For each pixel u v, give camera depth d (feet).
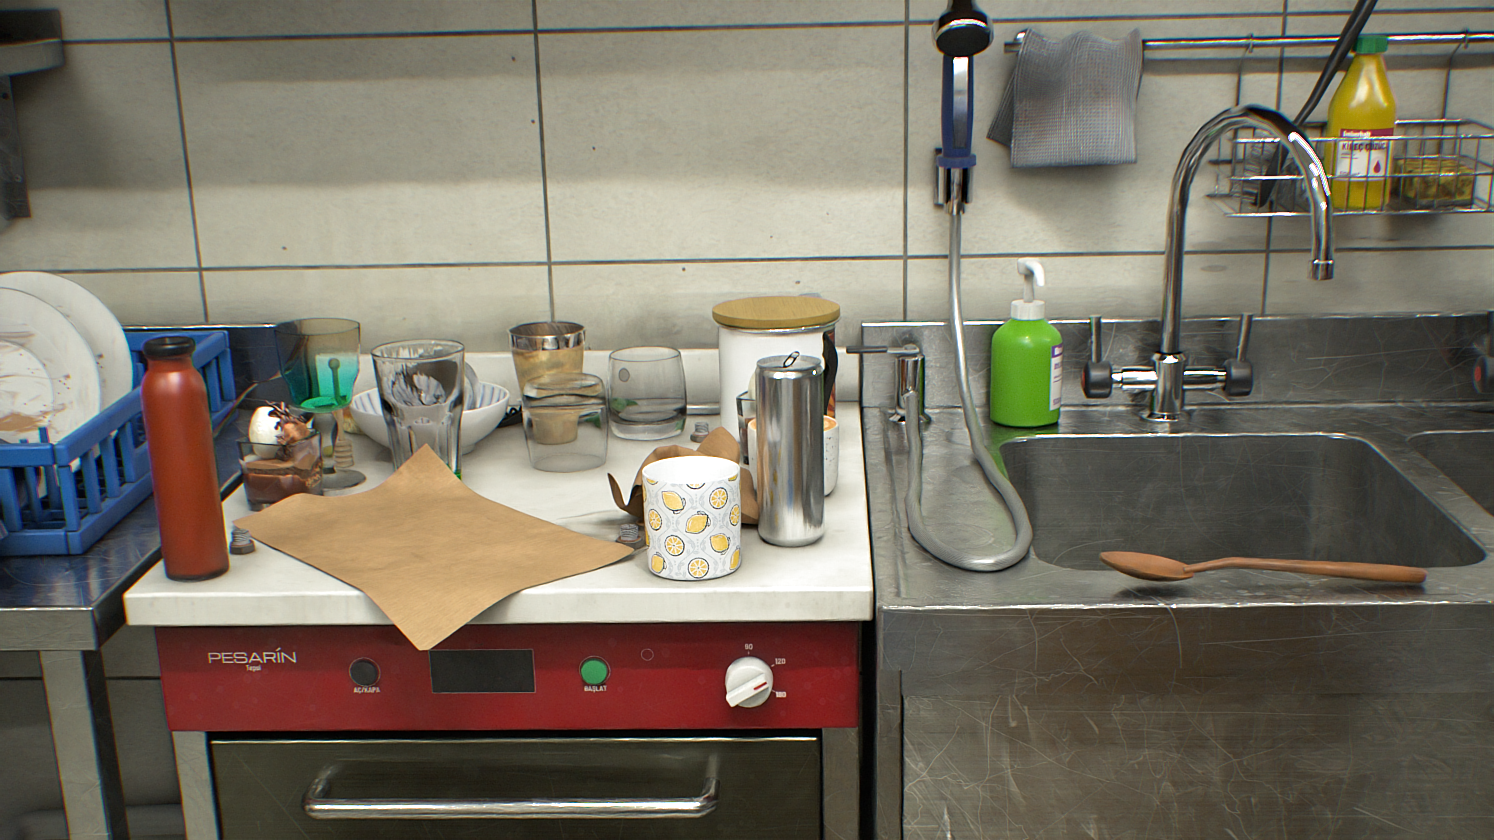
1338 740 4.967
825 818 5.212
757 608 4.886
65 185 6.774
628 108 6.597
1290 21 6.403
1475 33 6.239
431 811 5.056
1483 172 6.142
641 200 6.705
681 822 5.220
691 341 6.875
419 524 5.462
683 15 6.480
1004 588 4.917
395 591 4.910
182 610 4.956
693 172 6.664
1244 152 6.147
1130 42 6.217
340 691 5.119
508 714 5.121
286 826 5.277
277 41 6.569
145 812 7.522
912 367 6.504
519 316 6.870
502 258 6.798
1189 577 4.861
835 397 6.302
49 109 6.683
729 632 5.011
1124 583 4.932
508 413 6.563
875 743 5.039
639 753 5.152
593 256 6.782
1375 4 6.029
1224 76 6.474
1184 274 6.715
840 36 6.483
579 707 5.105
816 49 6.501
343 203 6.754
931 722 4.998
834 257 6.753
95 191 6.777
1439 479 5.787
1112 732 4.986
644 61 6.539
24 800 7.650
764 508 5.173
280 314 6.907
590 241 6.764
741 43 6.505
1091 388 6.491
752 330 6.053
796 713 5.084
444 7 6.506
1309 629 4.738
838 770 5.159
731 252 6.756
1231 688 4.823
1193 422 6.532
